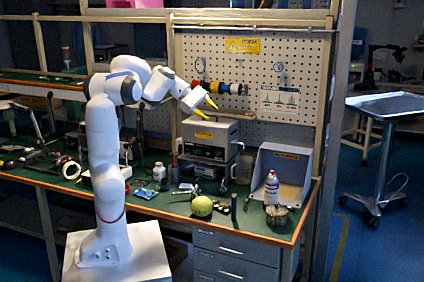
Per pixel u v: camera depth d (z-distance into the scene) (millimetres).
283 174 2076
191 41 2211
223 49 2147
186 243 2675
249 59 2104
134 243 1613
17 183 3865
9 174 2256
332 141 2074
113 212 1432
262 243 1703
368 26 4770
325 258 2323
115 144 1369
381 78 4525
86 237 1520
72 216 2901
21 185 3824
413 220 3164
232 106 2237
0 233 3058
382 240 2916
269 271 1737
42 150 2580
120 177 1366
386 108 2908
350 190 3651
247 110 2205
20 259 2755
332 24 1879
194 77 2278
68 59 2853
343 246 2852
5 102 2617
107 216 1434
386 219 3182
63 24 6711
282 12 2002
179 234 3018
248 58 2105
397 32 4662
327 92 2037
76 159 2449
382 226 3089
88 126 1328
